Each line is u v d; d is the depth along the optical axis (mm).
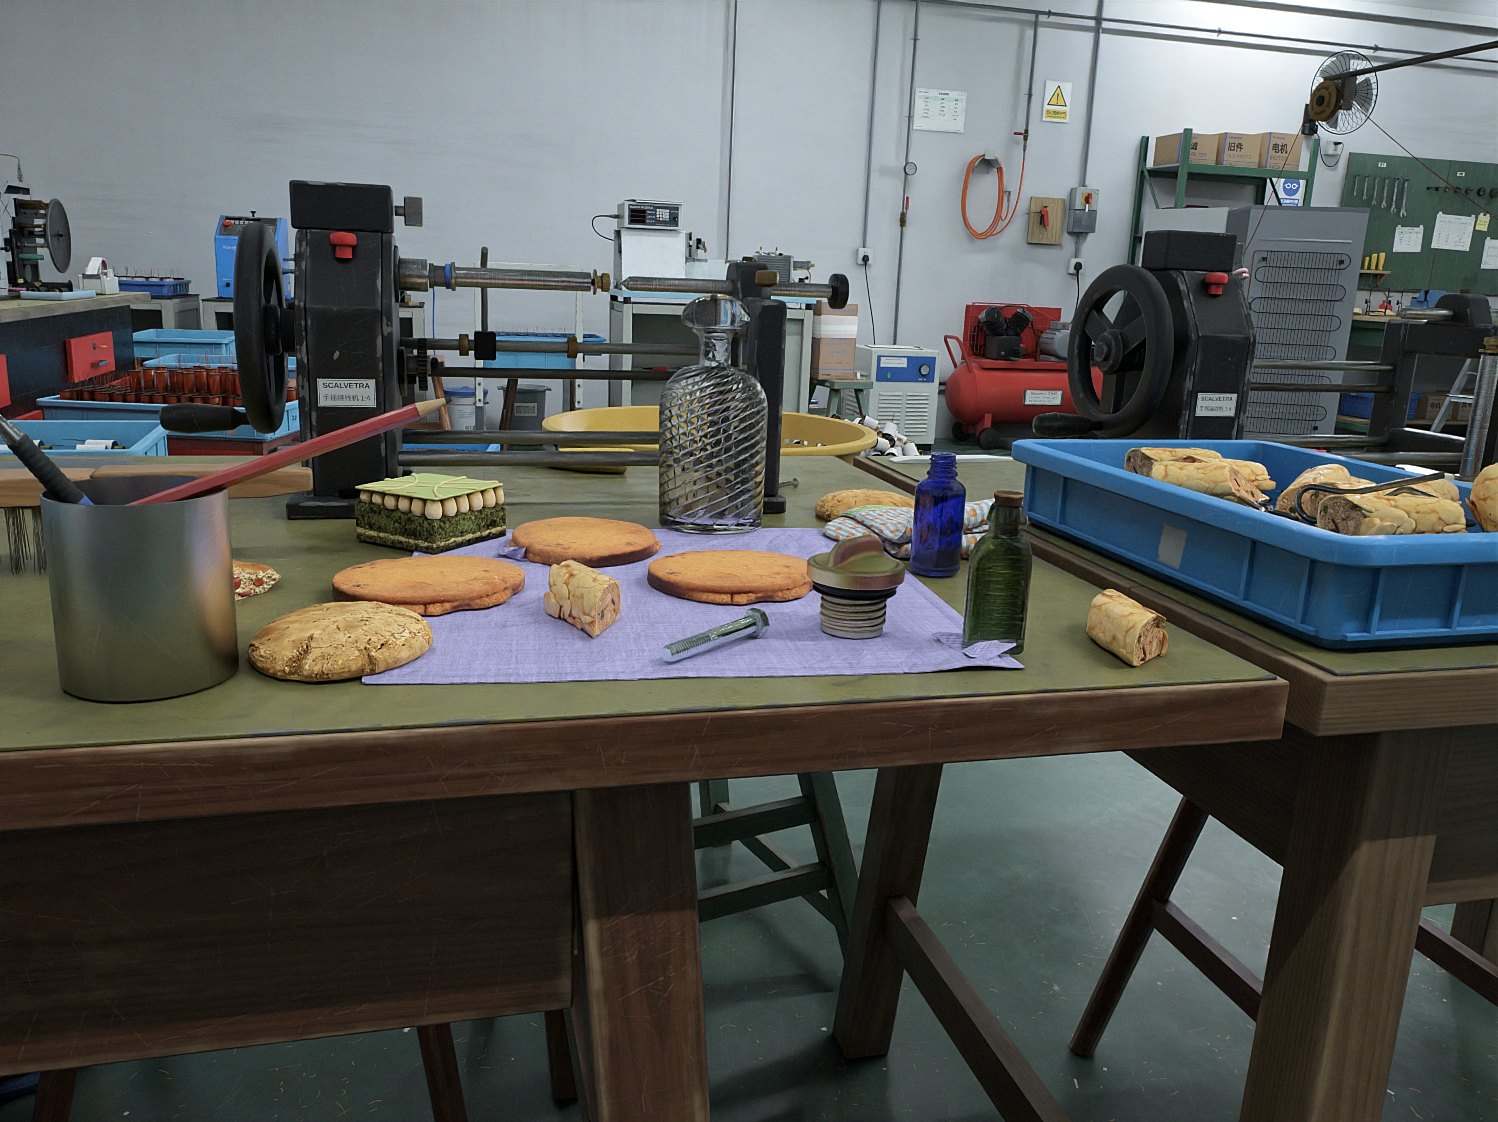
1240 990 1190
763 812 1468
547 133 6020
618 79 6044
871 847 1352
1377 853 661
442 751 481
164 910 508
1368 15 7027
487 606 634
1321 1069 679
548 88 5969
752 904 1469
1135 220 6955
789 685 543
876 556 619
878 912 1341
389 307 843
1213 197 7058
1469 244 7560
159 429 2093
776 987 1535
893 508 872
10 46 5350
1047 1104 1009
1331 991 673
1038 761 2299
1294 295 5579
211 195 5701
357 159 5825
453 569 664
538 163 6044
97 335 3483
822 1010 1490
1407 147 7312
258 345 816
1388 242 7405
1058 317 6903
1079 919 1730
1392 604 627
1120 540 805
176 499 502
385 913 534
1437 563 613
